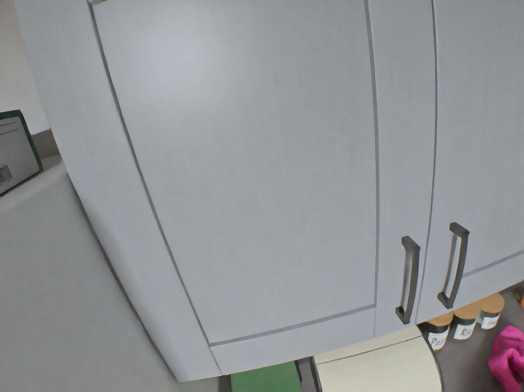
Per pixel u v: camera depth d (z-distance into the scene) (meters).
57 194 0.294
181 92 0.307
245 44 0.295
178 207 0.362
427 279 0.459
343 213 0.395
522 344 0.737
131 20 0.270
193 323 0.432
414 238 0.417
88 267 0.325
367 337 0.501
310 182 0.370
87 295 0.308
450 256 0.446
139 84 0.298
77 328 0.273
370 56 0.312
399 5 0.283
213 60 0.298
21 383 0.176
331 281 0.443
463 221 0.419
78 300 0.289
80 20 0.253
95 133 0.302
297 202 0.379
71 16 0.250
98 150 0.310
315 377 0.777
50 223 0.272
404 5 0.283
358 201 0.390
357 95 0.331
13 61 0.508
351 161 0.365
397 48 0.303
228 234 0.386
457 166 0.376
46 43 0.256
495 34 0.313
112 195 0.334
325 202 0.384
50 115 0.287
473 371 0.767
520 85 0.347
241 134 0.335
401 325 0.501
